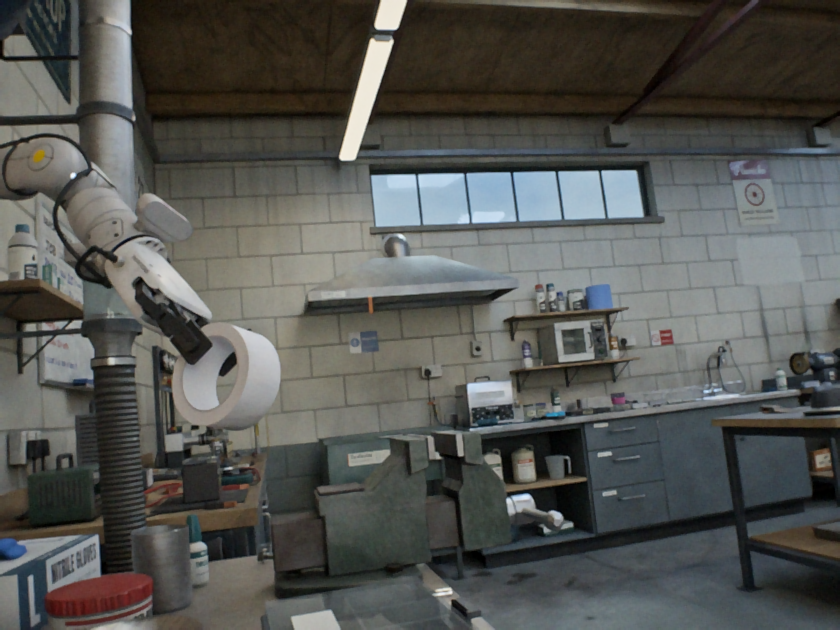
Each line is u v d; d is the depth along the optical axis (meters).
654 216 5.417
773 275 5.617
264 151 4.837
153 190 4.566
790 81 5.346
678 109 5.316
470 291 4.652
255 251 4.712
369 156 4.953
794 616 2.778
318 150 4.926
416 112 5.105
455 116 5.205
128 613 0.581
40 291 1.521
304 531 0.740
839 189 5.927
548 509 4.866
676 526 4.515
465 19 4.213
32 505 1.446
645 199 5.596
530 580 3.828
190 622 0.541
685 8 4.263
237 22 3.963
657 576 3.618
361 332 4.781
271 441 4.541
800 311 5.626
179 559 0.709
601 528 4.327
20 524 1.534
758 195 5.706
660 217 5.428
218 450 2.854
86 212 0.761
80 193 0.774
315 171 4.896
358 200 4.932
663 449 4.505
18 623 0.621
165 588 0.694
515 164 5.314
